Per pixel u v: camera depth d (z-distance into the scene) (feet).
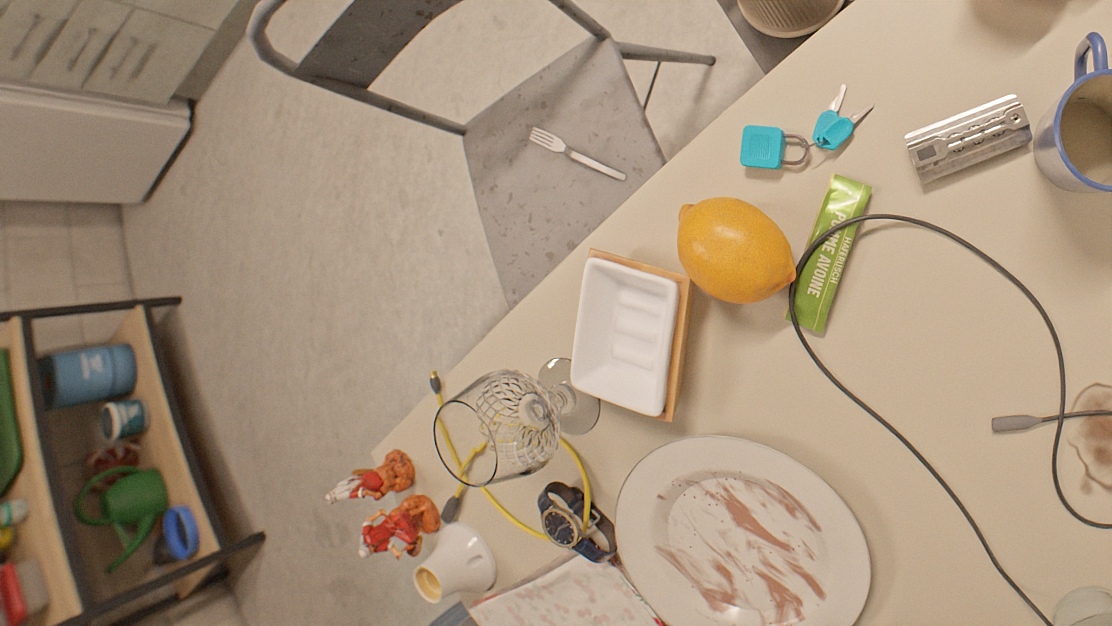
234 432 3.173
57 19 2.272
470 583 1.049
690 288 1.266
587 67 2.499
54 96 2.484
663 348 1.168
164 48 3.306
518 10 4.185
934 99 1.461
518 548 1.153
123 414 2.476
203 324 3.446
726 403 1.284
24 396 1.750
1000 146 1.386
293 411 3.281
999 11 1.512
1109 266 1.352
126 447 2.500
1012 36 1.496
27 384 1.806
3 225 2.413
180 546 2.365
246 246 3.677
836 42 1.501
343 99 4.044
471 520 1.167
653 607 1.074
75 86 2.620
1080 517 1.183
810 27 2.416
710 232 1.171
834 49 1.497
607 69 2.494
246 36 4.257
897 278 1.358
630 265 1.255
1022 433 1.257
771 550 1.169
